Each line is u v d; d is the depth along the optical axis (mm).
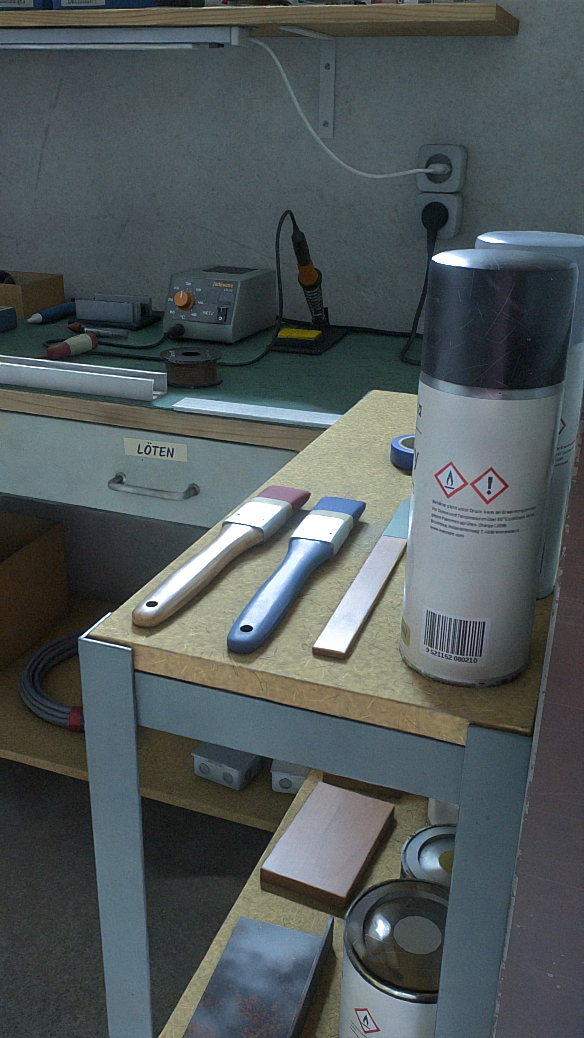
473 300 387
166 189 1582
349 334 1506
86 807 1642
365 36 1382
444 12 1157
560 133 1345
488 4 1138
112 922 564
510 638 448
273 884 816
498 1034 408
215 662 471
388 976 589
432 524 433
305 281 1389
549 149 1358
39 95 1601
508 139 1372
